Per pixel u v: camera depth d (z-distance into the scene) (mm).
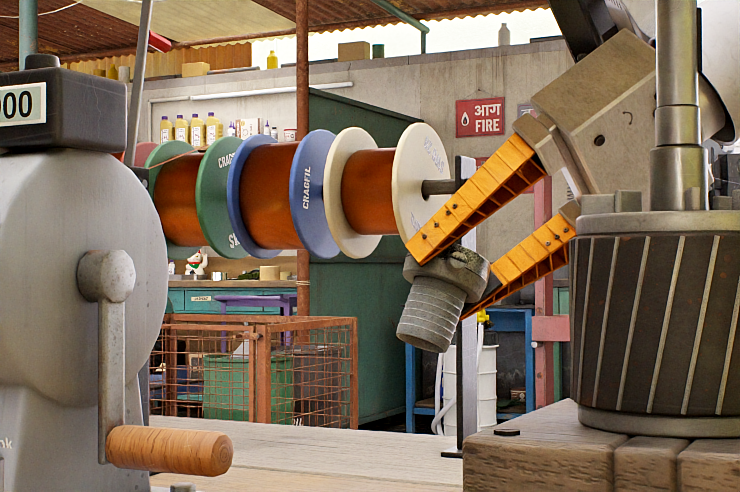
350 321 3758
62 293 543
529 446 379
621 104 564
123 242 585
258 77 7047
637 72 567
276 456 806
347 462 779
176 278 6702
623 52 580
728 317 380
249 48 8159
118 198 582
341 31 6975
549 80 6178
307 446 850
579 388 411
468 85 6397
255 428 948
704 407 379
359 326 5771
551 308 4093
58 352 540
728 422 382
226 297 5383
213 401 4163
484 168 589
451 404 5075
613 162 586
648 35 623
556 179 6149
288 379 4225
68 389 546
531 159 575
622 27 648
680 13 416
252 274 6672
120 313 559
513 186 590
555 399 5451
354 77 6734
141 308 598
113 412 553
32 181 526
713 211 383
